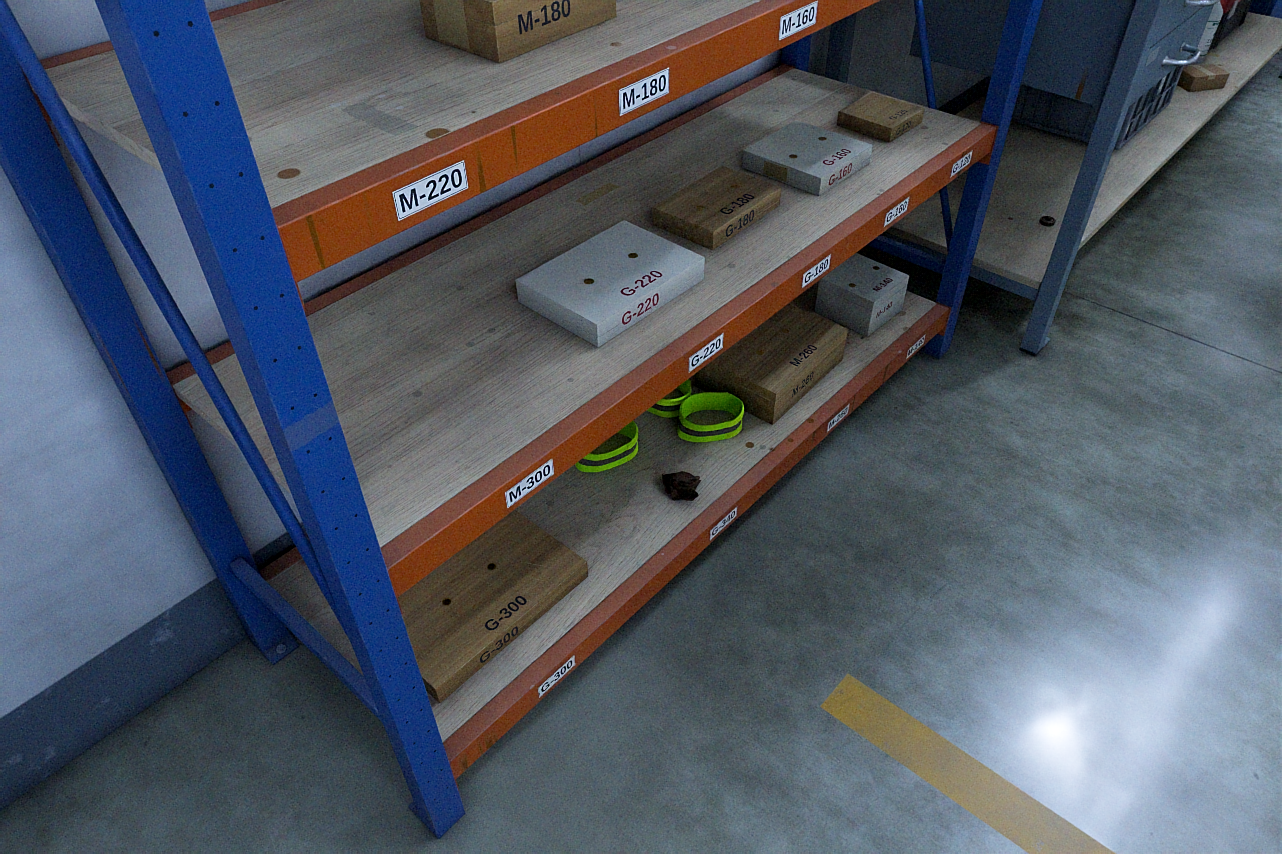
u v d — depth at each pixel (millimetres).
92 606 1283
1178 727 1392
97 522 1231
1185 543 1660
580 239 1424
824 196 1515
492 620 1341
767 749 1375
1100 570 1617
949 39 1873
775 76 1897
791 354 1738
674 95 949
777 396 1663
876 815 1298
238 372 1188
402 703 1063
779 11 1022
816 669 1476
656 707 1430
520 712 1308
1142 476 1788
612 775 1348
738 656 1497
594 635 1377
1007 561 1635
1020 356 2074
